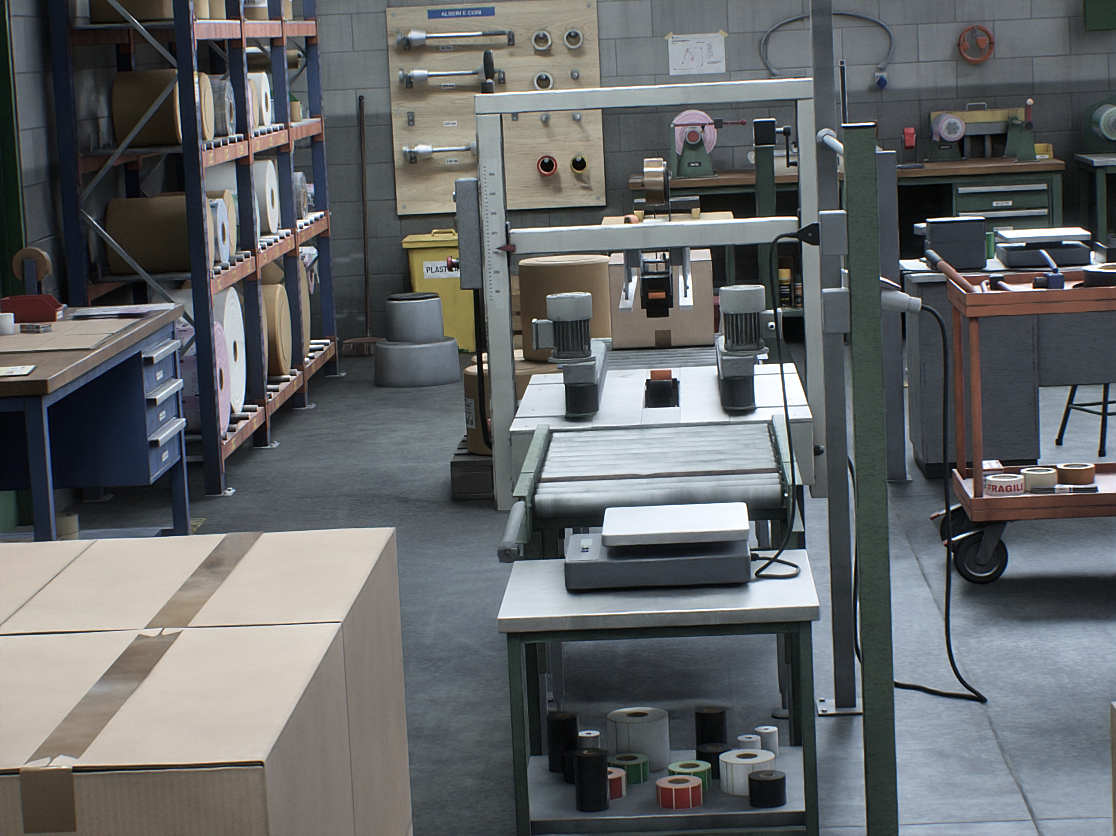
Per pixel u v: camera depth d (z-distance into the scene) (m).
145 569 3.514
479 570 8.785
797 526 5.850
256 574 3.444
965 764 6.251
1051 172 14.162
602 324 10.309
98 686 2.870
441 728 6.805
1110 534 8.874
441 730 6.785
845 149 5.339
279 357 12.359
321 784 2.913
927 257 8.378
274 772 2.600
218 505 10.272
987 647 7.386
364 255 14.922
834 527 6.721
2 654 3.048
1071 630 7.539
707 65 14.931
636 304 8.422
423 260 14.711
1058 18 14.828
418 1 14.944
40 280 8.535
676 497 5.852
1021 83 14.882
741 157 14.993
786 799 5.359
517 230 7.126
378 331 15.197
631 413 7.049
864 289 5.374
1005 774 6.153
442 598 8.376
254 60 14.068
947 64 14.883
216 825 2.553
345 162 15.077
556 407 7.244
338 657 3.090
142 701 2.799
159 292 10.414
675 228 7.076
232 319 11.305
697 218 12.779
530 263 10.287
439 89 14.980
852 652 6.761
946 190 14.512
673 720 6.773
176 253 10.490
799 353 14.067
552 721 5.646
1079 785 6.038
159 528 8.774
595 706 6.951
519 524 6.316
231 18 11.427
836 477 6.704
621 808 5.379
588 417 7.029
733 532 5.388
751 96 7.014
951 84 14.897
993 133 14.843
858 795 6.044
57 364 7.149
